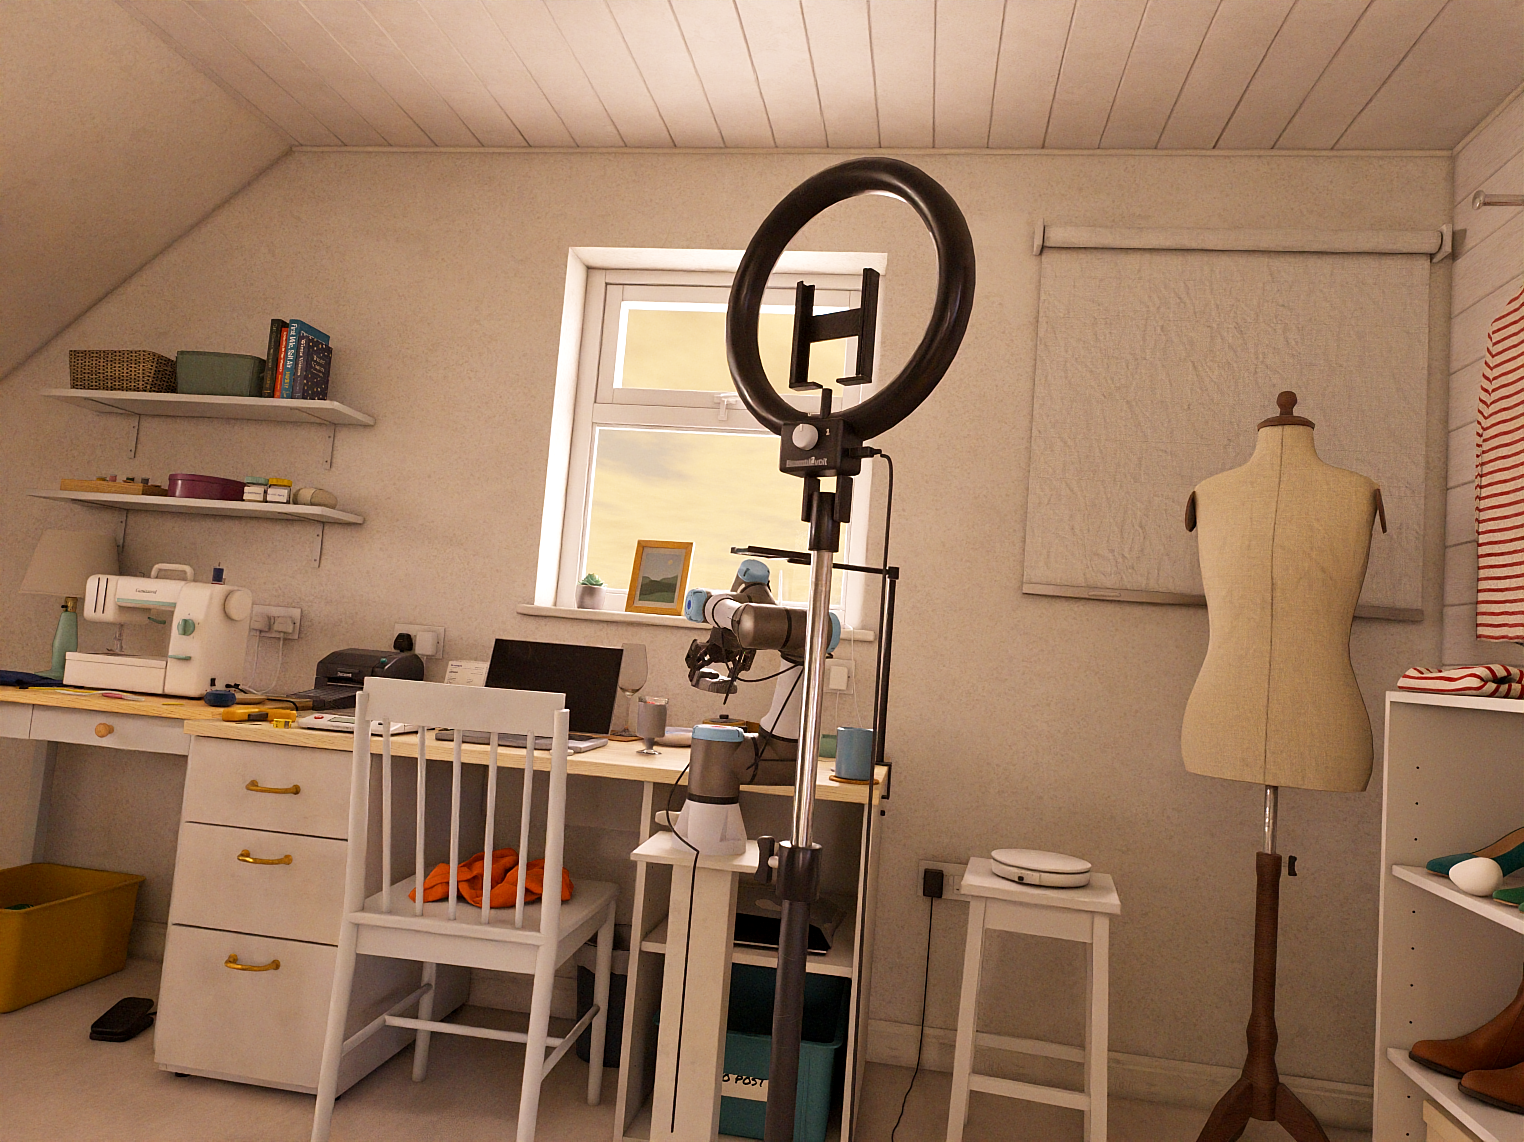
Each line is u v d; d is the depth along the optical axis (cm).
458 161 299.9
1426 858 189.2
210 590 257.5
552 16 232.7
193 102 275.0
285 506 275.0
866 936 206.9
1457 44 216.3
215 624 258.4
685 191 288.6
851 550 288.8
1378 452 253.0
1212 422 259.5
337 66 260.6
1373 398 254.4
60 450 310.9
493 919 192.3
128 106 264.6
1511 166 232.0
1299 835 249.6
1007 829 259.9
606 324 307.3
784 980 89.9
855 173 94.3
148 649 300.4
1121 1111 240.4
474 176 298.7
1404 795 190.7
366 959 219.7
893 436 273.4
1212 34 219.6
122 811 296.8
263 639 295.2
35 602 307.4
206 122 282.7
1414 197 259.2
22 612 307.7
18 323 302.0
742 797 265.1
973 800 261.7
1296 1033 245.7
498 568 286.5
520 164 296.9
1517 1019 175.9
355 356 299.1
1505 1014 177.3
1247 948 249.0
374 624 290.5
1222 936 250.1
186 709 234.5
